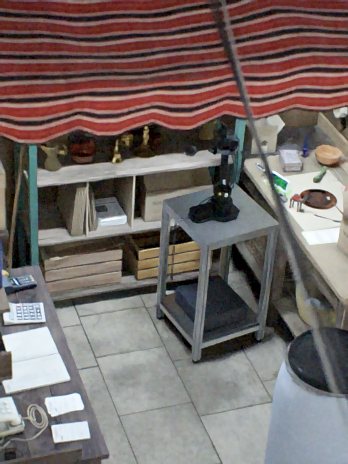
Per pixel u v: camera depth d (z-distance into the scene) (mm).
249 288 6713
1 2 2757
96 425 4521
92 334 6247
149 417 5702
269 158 6389
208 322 6063
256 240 6570
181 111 2774
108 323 6340
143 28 2840
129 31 2820
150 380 5945
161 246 6101
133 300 6539
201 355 6152
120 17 2843
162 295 6300
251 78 2792
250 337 6282
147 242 6812
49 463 4302
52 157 5943
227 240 5669
